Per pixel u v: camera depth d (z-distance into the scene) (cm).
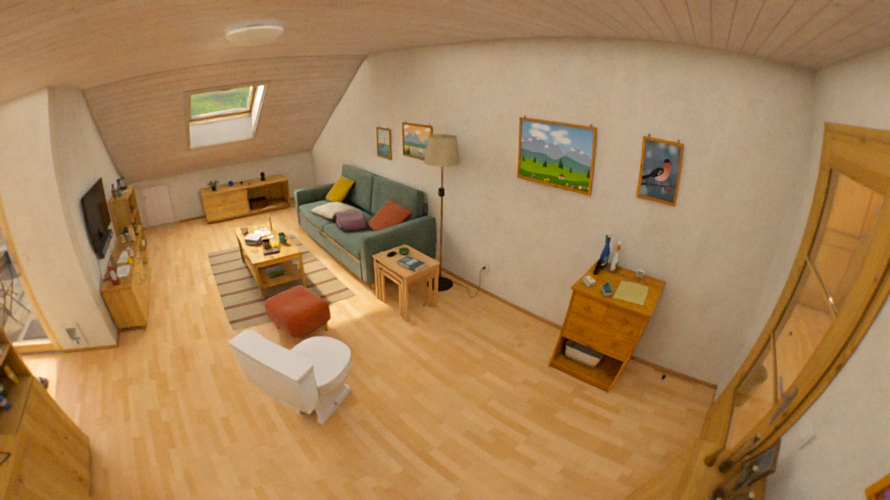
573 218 236.9
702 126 139.6
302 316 245.5
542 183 255.0
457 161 306.5
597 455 110.4
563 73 224.3
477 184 315.9
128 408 122.2
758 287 97.4
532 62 244.6
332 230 385.2
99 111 260.7
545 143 247.9
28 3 28.6
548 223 257.1
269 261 310.2
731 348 107.1
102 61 134.1
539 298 270.7
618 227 204.3
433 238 372.1
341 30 217.0
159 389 157.2
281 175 592.1
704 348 129.6
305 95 460.1
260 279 325.4
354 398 195.2
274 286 338.6
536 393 184.5
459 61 306.9
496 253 308.0
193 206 510.5
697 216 148.3
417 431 164.3
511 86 266.1
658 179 172.9
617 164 200.6
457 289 336.9
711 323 129.1
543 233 262.2
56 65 92.2
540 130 249.7
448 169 344.6
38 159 127.8
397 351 248.3
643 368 171.9
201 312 273.9
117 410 114.0
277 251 324.6
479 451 141.5
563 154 236.0
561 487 95.7
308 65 401.3
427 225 362.5
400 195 384.8
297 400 134.1
